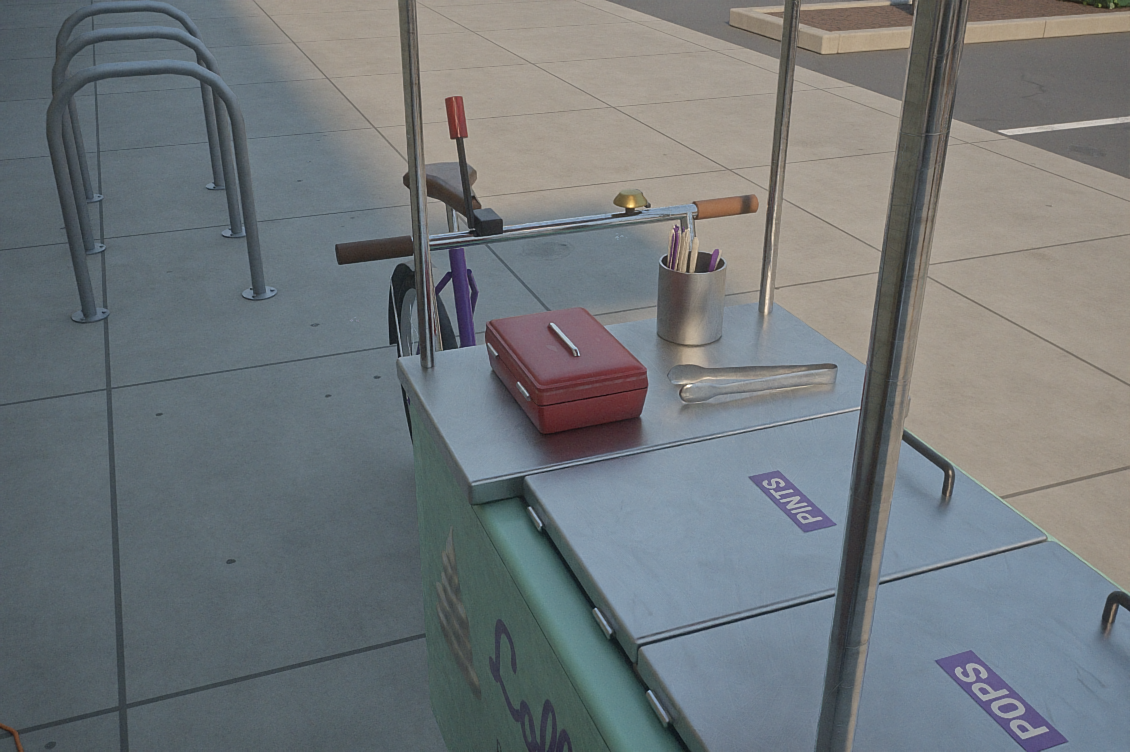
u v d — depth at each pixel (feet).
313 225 16.282
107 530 9.258
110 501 9.653
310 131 21.242
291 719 7.310
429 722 7.289
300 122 21.879
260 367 12.034
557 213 16.806
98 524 9.336
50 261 14.926
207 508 9.558
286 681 7.634
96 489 9.826
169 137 20.816
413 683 7.619
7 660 7.819
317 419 10.988
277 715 7.343
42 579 8.657
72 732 7.202
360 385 11.654
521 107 23.072
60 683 7.612
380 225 16.288
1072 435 10.731
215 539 9.145
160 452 10.406
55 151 12.309
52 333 12.823
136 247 15.424
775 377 4.782
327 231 16.044
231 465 10.198
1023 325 13.084
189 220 16.475
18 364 12.088
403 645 7.971
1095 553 8.994
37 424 10.885
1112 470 10.150
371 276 14.456
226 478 9.996
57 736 7.170
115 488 9.842
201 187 17.967
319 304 13.612
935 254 15.238
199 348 12.466
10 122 21.831
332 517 9.438
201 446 10.507
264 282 13.834
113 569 8.774
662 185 18.118
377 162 19.311
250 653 7.891
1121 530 9.288
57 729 7.226
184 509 9.543
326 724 7.271
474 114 22.509
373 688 7.574
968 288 14.124
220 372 11.923
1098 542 9.132
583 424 4.504
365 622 8.199
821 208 17.051
